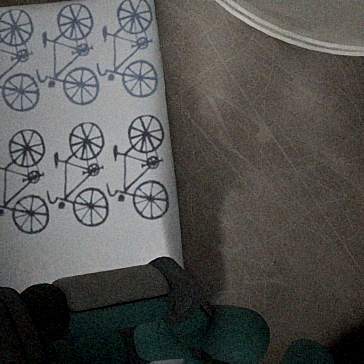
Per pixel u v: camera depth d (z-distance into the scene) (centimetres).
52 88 43.9
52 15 43.9
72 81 44.1
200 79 45.9
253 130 45.6
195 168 45.2
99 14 44.2
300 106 45.9
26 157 43.6
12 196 43.2
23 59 43.7
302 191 45.3
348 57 46.3
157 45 44.4
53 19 43.9
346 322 44.5
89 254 43.0
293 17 40.1
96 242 43.0
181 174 45.2
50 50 43.9
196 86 45.8
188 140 45.4
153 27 44.5
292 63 46.1
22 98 43.7
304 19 40.5
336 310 44.6
